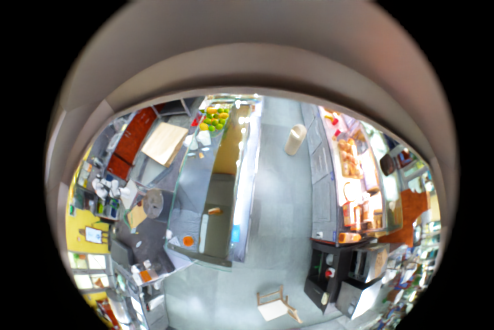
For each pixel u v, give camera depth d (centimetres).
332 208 135.8
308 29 11.6
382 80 15.6
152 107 251.2
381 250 58.0
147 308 57.3
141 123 236.0
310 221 194.3
